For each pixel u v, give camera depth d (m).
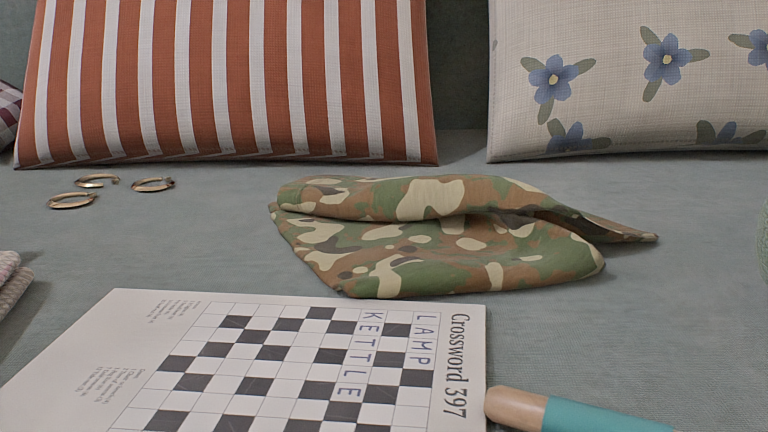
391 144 0.623
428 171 0.627
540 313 0.370
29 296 0.399
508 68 0.633
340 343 0.333
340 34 0.612
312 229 0.479
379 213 0.467
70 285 0.412
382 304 0.371
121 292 0.390
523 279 0.388
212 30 0.608
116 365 0.318
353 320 0.354
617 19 0.607
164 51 0.608
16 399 0.294
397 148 0.626
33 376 0.311
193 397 0.293
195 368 0.314
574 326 0.356
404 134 0.622
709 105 0.609
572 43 0.612
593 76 0.610
